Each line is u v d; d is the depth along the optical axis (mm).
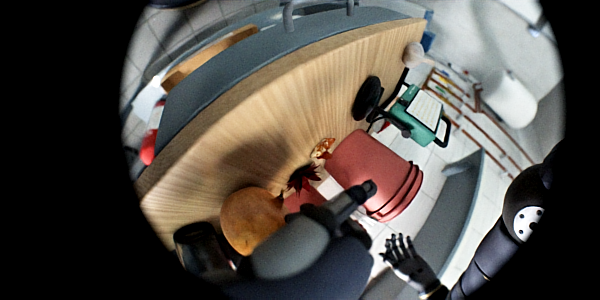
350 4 177
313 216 55
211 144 60
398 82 387
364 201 80
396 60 252
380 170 240
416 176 228
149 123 151
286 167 164
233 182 93
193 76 94
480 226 255
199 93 76
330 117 178
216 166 69
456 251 133
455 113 678
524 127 587
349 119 240
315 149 195
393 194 211
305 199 251
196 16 302
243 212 70
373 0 963
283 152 138
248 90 76
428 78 769
